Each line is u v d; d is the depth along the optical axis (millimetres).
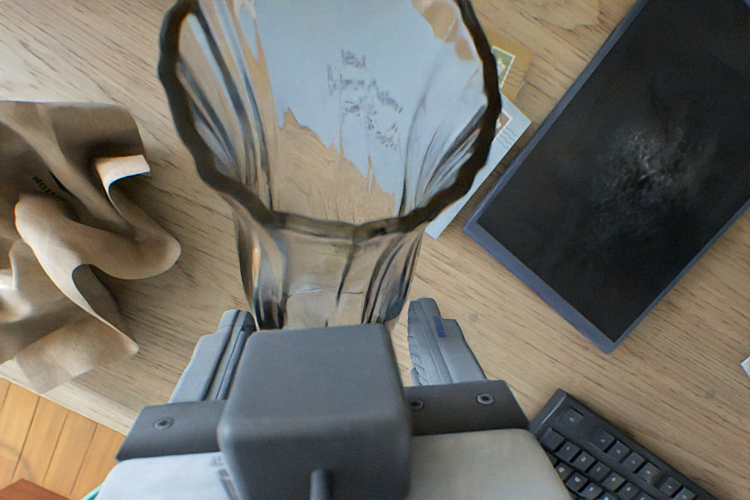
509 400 106
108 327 368
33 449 1227
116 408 404
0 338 359
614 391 398
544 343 385
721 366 390
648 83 320
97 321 368
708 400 400
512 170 337
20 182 338
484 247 355
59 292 339
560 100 326
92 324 365
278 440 68
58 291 338
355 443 69
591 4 314
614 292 363
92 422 1203
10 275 332
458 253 364
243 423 68
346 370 79
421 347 151
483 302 375
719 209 345
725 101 323
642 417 405
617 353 387
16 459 1236
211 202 353
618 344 377
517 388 397
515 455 90
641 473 395
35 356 342
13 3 315
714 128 328
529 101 332
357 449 70
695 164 335
